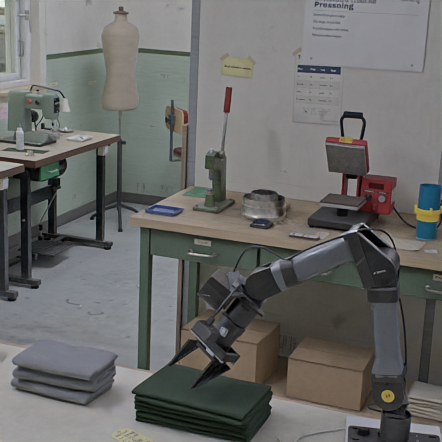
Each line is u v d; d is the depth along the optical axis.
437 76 3.720
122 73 6.466
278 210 3.644
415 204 3.865
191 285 4.231
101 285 5.505
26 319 4.939
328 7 3.805
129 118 7.298
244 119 4.050
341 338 4.117
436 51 3.700
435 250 3.351
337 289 4.072
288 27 3.890
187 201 3.912
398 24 3.722
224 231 3.509
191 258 3.623
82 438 1.929
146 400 1.978
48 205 5.955
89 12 6.731
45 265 5.826
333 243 1.856
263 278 1.915
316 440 1.960
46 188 6.180
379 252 1.814
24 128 5.604
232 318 1.945
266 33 3.929
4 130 5.924
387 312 1.855
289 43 3.904
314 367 3.711
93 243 6.223
